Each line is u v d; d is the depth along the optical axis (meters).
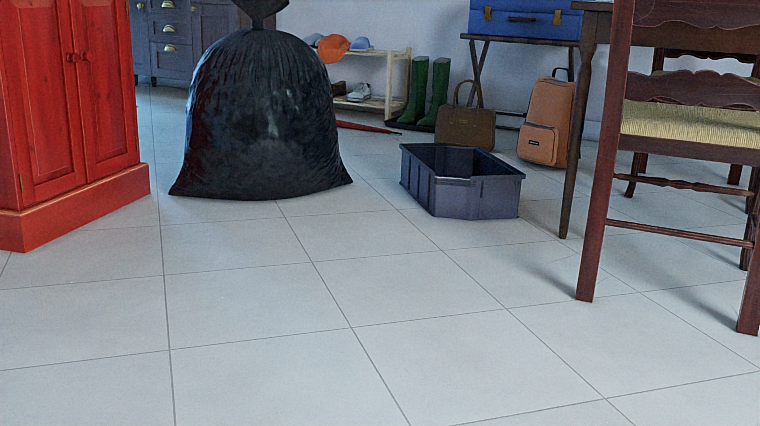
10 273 1.760
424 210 2.400
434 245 2.075
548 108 2.999
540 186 2.761
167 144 3.200
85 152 2.102
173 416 1.212
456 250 2.043
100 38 2.124
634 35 1.914
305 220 2.248
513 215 2.350
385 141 3.453
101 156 2.202
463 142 3.306
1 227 1.880
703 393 1.352
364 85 4.047
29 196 1.904
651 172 3.058
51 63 1.930
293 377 1.348
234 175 2.356
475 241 2.123
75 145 2.066
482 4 3.322
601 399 1.317
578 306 1.708
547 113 3.005
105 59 2.160
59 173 2.023
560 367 1.425
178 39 4.252
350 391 1.309
